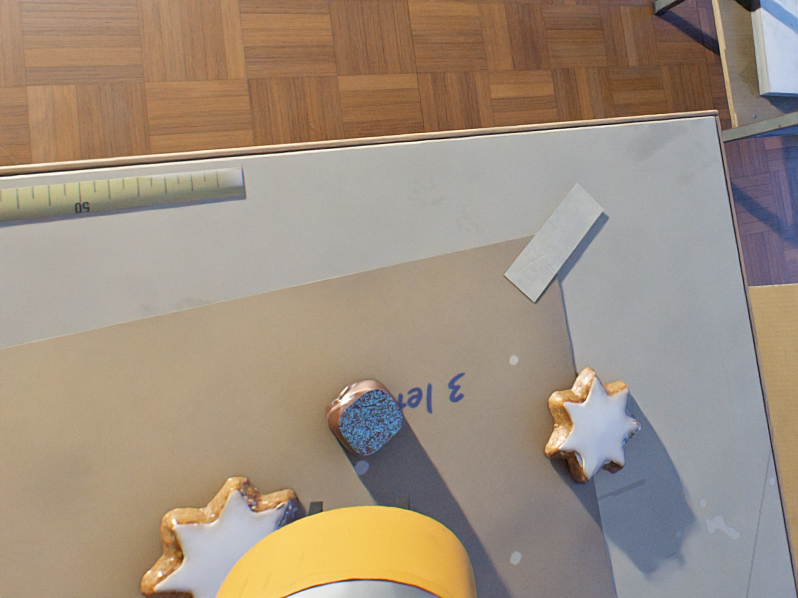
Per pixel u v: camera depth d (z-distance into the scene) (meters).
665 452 0.414
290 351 0.320
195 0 0.998
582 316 0.400
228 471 0.300
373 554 0.194
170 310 0.299
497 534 0.355
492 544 0.352
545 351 0.384
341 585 0.163
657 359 0.422
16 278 0.275
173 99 0.963
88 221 0.289
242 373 0.308
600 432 0.382
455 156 0.376
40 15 0.902
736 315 0.459
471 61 1.204
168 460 0.290
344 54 1.094
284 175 0.331
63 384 0.276
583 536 0.378
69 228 0.286
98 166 0.295
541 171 0.402
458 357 0.359
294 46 1.057
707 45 1.493
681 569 0.407
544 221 0.398
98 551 0.274
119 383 0.285
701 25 1.494
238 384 0.307
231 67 1.008
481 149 0.385
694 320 0.441
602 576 0.380
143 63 0.952
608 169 0.426
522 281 0.384
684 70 1.449
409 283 0.352
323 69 1.074
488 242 0.378
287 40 1.053
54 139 0.888
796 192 1.560
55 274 0.281
